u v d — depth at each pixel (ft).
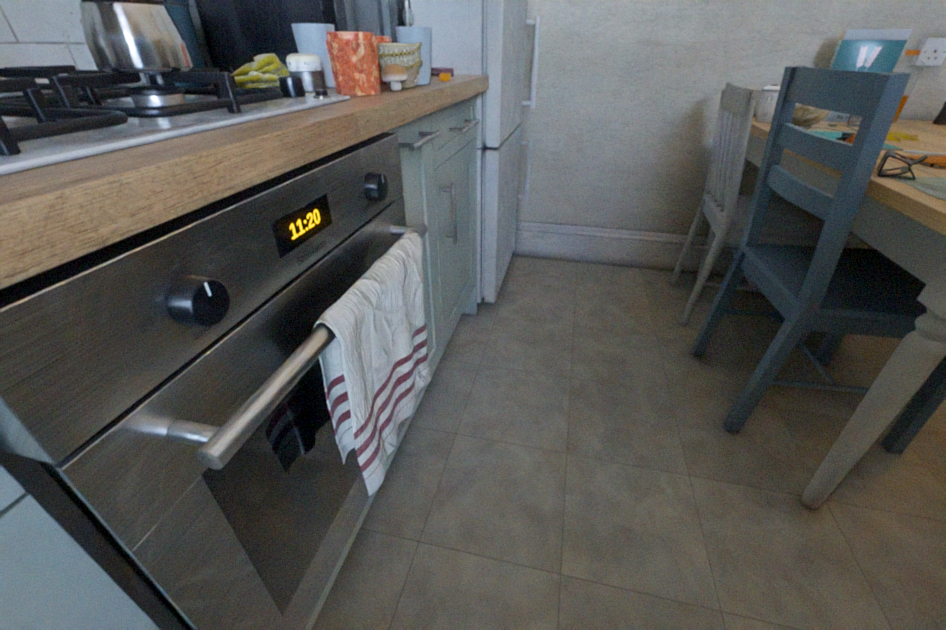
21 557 0.931
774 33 5.293
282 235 1.451
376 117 2.035
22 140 0.994
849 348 5.291
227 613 1.411
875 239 3.047
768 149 3.849
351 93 2.376
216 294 1.114
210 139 1.261
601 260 7.328
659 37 5.564
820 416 4.306
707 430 4.139
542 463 3.798
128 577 1.259
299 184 1.511
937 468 3.780
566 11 5.631
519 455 3.871
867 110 2.632
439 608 2.812
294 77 2.052
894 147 3.773
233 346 1.292
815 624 2.748
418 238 2.197
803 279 3.695
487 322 5.738
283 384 1.250
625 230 6.993
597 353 5.171
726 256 6.826
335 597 2.864
